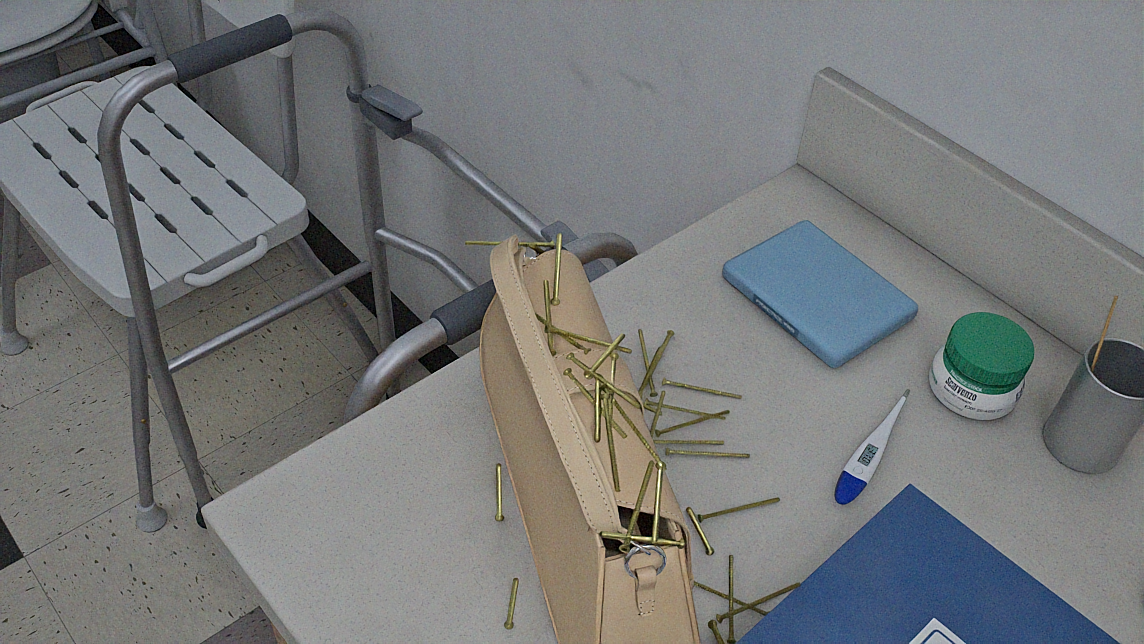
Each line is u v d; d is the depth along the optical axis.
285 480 0.772
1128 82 0.769
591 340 0.676
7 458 1.860
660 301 0.906
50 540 1.755
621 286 0.916
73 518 1.785
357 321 1.893
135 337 1.597
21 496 1.809
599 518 0.583
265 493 0.764
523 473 0.746
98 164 1.706
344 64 1.744
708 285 0.921
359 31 1.652
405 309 2.004
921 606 0.681
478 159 1.549
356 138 1.524
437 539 0.744
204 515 0.752
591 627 0.628
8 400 1.945
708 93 1.118
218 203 1.654
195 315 2.103
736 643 0.660
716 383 0.848
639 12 1.142
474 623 0.703
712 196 1.188
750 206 0.992
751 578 0.733
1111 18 0.757
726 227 0.971
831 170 1.005
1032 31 0.809
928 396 0.847
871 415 0.832
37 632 1.645
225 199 1.660
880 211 0.981
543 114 1.369
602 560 0.603
